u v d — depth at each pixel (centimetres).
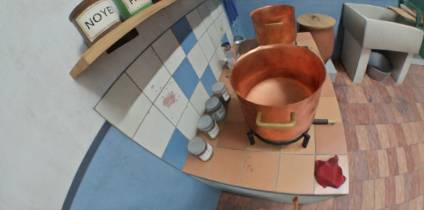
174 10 57.2
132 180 39.2
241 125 64.4
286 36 69.8
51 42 18.6
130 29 23.4
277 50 46.7
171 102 55.6
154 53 47.5
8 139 8.8
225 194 97.9
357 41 82.0
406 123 52.8
